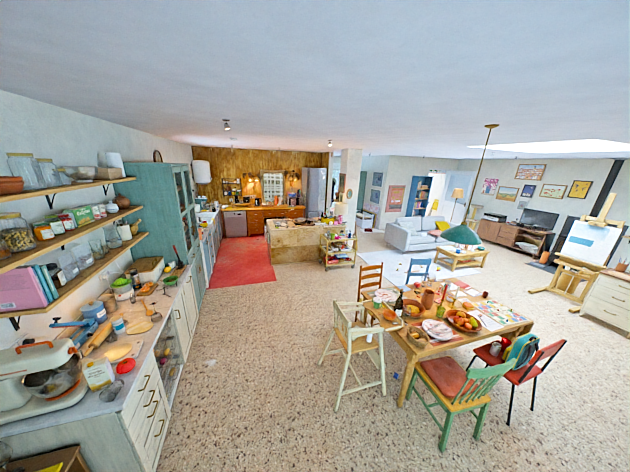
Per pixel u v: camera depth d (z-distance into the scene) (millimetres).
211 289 3702
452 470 1573
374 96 1115
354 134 2528
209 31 599
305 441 1716
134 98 1303
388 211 7372
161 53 733
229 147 5853
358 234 6940
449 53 667
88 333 1498
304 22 547
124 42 667
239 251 5303
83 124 1821
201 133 2946
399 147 3987
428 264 3114
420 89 988
